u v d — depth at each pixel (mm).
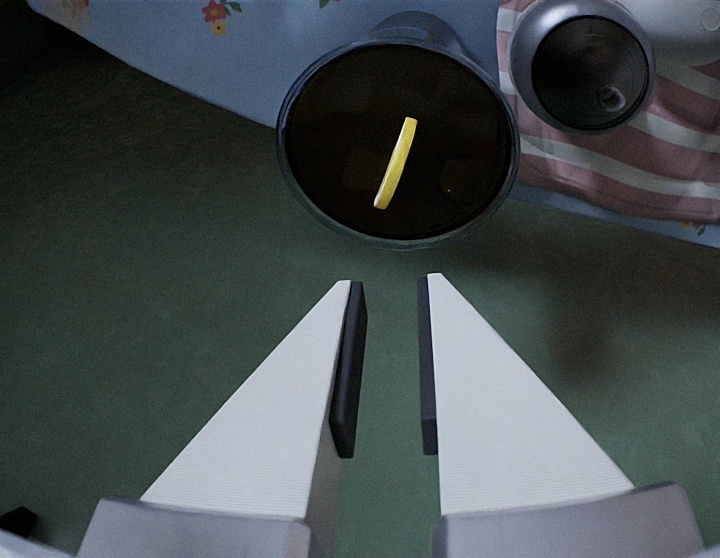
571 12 179
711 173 296
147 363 399
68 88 834
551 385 425
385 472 354
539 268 539
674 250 603
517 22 204
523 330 470
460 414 53
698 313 514
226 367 407
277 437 53
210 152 652
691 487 348
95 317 426
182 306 450
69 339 403
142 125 707
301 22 272
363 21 268
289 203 579
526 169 327
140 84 835
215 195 579
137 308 441
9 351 380
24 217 524
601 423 397
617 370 442
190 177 604
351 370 66
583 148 307
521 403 53
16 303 423
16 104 789
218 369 405
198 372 400
